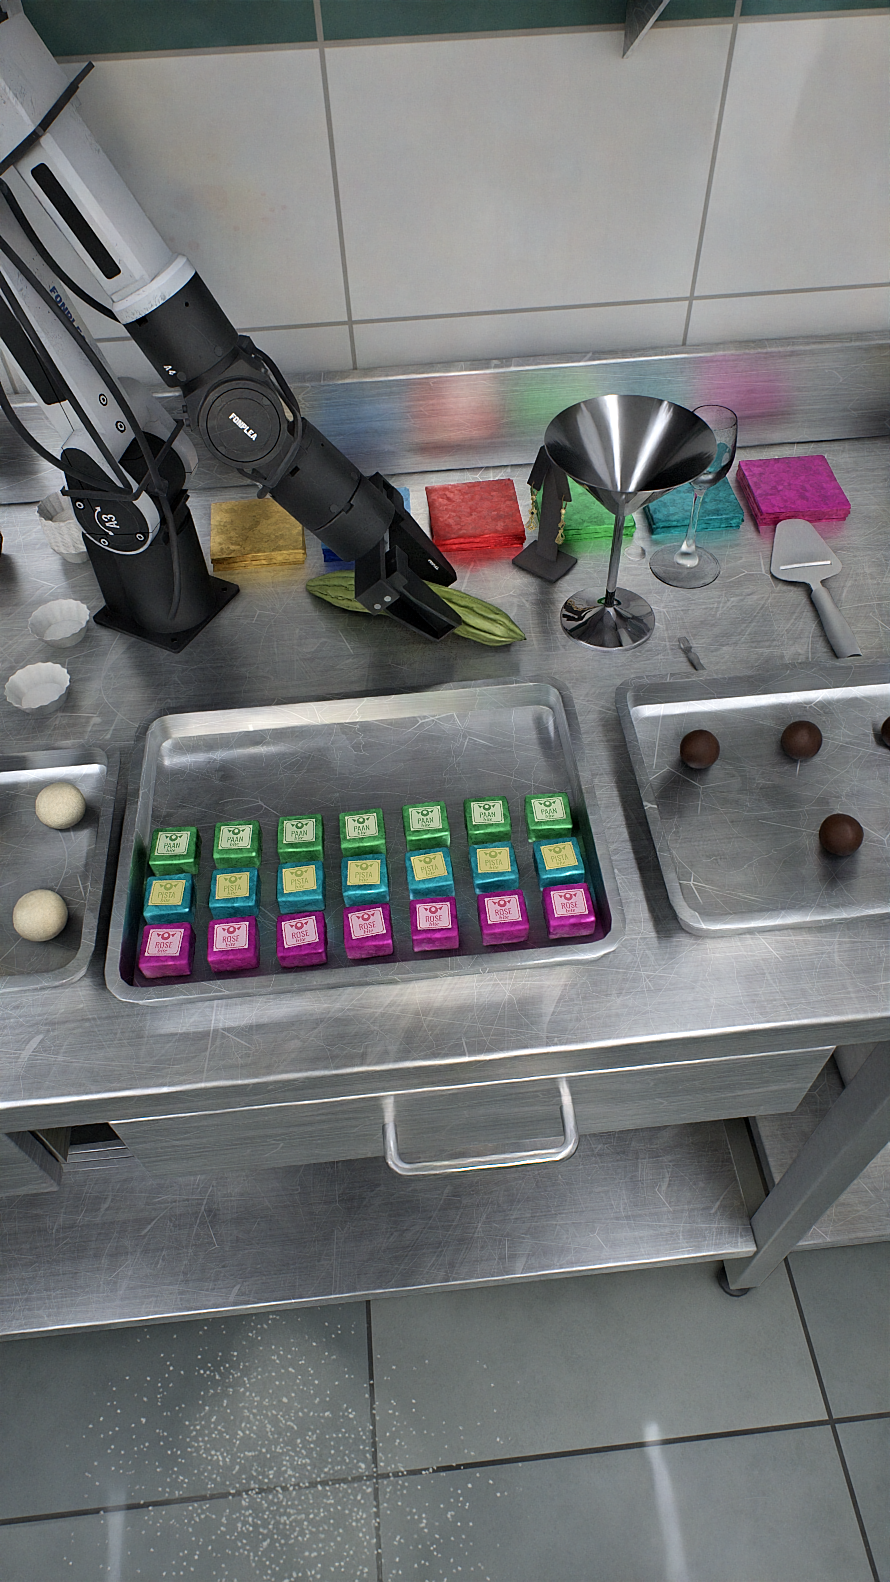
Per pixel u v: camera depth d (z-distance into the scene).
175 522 0.777
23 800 0.728
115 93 0.728
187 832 0.684
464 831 0.702
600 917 0.649
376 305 0.865
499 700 0.761
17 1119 0.605
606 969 0.637
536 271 0.856
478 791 0.724
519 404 0.926
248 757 0.748
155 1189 1.186
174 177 0.773
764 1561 1.133
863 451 0.979
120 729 0.774
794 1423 1.214
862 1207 1.156
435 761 0.742
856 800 0.711
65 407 0.690
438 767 0.738
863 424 0.979
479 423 0.938
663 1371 1.251
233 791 0.729
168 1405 1.240
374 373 0.898
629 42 0.717
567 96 0.757
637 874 0.681
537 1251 1.135
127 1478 1.195
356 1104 0.643
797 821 0.701
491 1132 0.707
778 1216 1.053
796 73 0.760
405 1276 1.122
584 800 0.684
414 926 0.635
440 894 0.664
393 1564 1.139
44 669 0.801
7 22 0.543
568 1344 1.272
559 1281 1.317
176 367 0.643
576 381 0.914
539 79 0.747
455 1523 1.161
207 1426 1.226
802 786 0.720
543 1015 0.619
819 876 0.672
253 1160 0.703
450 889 0.661
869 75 0.766
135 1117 0.620
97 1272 1.131
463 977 0.636
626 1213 1.158
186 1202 1.176
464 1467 1.194
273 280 0.840
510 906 0.642
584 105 0.763
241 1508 1.174
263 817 0.713
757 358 0.914
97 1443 1.217
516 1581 1.127
